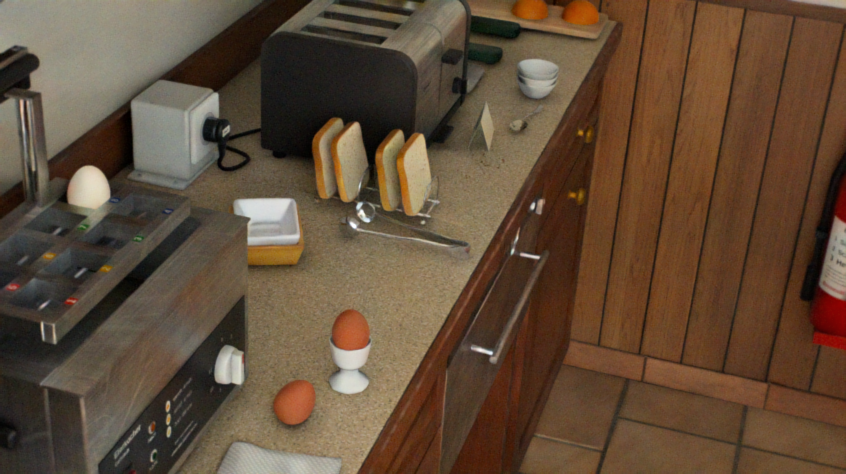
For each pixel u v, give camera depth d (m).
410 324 1.693
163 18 2.101
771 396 3.081
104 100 1.971
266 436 1.478
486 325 2.034
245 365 1.532
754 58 2.736
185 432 1.395
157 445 1.331
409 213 1.909
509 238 1.957
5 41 1.694
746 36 2.720
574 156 2.580
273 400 1.537
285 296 1.736
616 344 3.150
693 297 3.032
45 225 1.378
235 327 1.473
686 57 2.781
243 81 2.354
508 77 2.437
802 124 2.767
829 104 2.731
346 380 1.558
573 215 2.740
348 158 1.937
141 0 2.020
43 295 1.260
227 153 2.098
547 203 2.373
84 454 1.191
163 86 2.010
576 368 3.213
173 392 1.343
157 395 1.309
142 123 1.970
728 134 2.827
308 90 2.014
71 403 1.167
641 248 3.014
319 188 1.933
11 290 1.231
